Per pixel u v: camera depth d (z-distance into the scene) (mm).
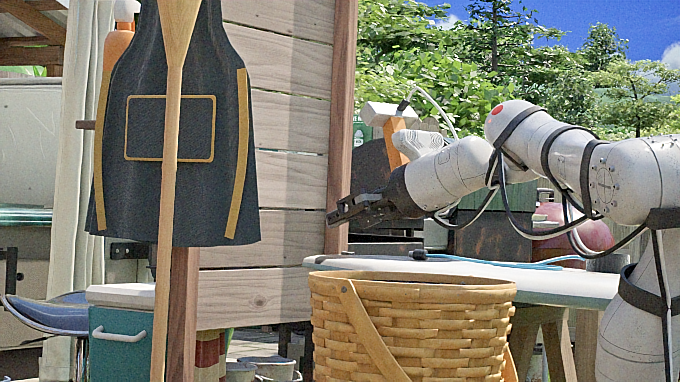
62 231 6407
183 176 2870
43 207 7996
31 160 8011
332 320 2083
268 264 3253
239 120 2785
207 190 2829
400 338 2027
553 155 1564
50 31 10557
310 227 3405
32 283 6688
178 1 2658
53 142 7852
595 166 1434
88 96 6489
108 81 2975
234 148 2803
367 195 1827
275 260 3277
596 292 2473
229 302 3124
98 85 6539
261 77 3204
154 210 2913
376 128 9783
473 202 4476
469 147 1755
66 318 3775
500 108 1710
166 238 2680
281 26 3268
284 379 3422
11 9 10202
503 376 2241
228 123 2820
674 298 1446
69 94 6440
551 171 1578
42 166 7984
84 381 3908
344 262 2838
